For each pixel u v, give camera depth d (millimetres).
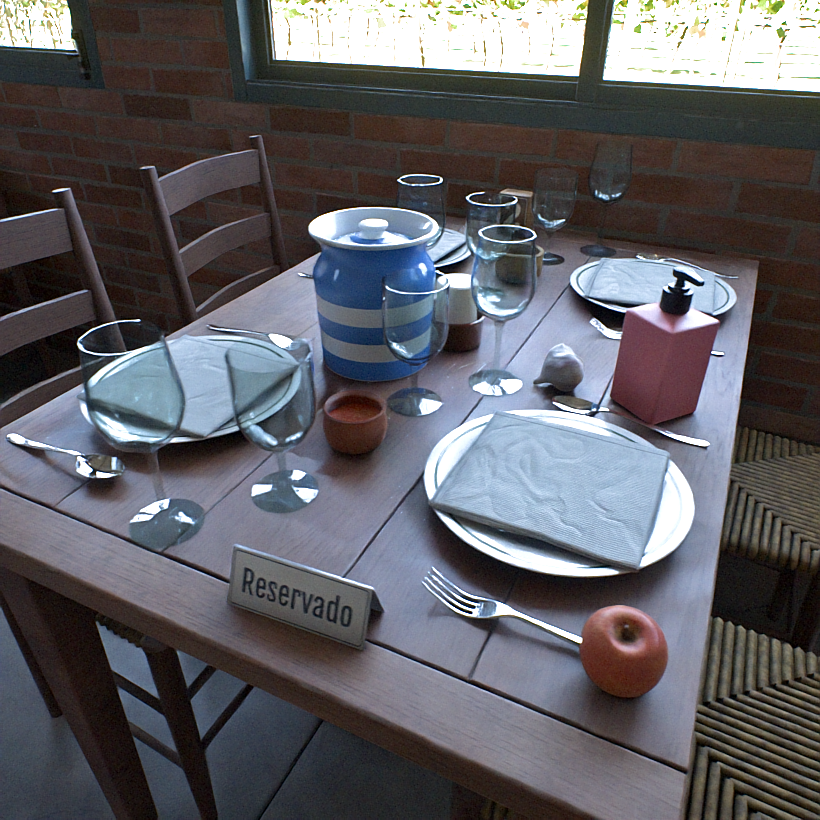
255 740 1267
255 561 565
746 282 1223
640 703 502
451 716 493
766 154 1277
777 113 1245
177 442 746
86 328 2476
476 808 724
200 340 947
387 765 1227
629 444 736
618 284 1132
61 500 699
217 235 1433
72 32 1841
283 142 1729
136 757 1043
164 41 1739
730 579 1618
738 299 1156
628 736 480
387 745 501
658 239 1440
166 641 582
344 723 514
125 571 613
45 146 2114
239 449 775
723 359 969
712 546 644
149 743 1107
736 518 1115
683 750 471
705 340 783
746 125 1268
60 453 766
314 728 1288
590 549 599
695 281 746
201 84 1751
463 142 1522
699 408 855
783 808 721
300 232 1841
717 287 1147
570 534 614
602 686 491
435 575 611
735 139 1287
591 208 1468
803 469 1228
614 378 856
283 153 1745
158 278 2179
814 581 1048
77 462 728
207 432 751
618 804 440
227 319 1076
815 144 1235
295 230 1845
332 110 1628
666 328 761
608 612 500
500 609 564
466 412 844
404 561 626
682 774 457
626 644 485
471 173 1550
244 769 1220
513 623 565
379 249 800
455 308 955
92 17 1800
